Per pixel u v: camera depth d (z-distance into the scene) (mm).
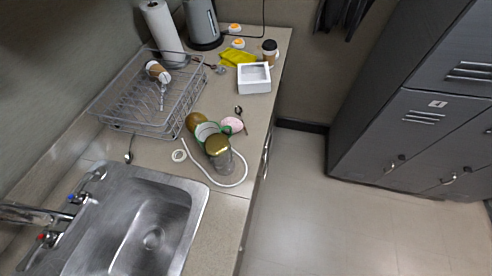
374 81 903
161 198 690
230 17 1048
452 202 1347
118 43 716
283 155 1610
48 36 514
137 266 588
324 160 1567
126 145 656
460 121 727
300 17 962
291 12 953
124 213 623
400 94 693
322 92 1324
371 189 1423
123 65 755
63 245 493
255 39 967
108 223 572
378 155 1038
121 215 613
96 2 615
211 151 461
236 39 936
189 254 472
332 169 1308
